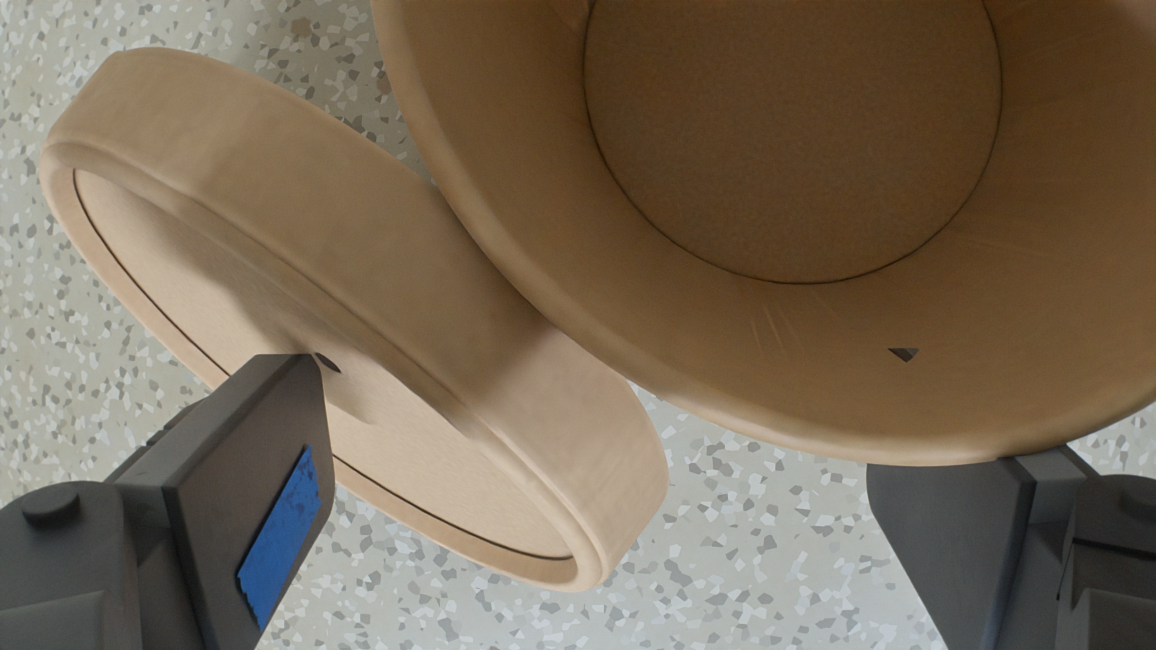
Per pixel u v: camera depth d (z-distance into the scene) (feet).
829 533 0.492
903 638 0.494
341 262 0.213
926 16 0.427
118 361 0.530
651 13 0.443
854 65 0.434
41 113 0.518
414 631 0.527
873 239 0.444
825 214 0.446
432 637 0.527
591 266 0.266
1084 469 0.227
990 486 0.215
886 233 0.443
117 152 0.219
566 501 0.256
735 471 0.494
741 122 0.445
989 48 0.425
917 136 0.435
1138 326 0.230
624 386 0.262
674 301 0.305
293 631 0.538
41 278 0.531
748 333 0.307
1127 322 0.237
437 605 0.523
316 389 0.316
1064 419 0.208
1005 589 0.207
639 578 0.507
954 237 0.418
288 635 0.539
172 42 0.501
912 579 0.273
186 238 0.278
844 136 0.440
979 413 0.226
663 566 0.505
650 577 0.506
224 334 0.376
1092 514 0.172
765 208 0.449
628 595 0.509
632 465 0.278
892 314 0.357
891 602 0.492
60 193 0.307
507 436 0.234
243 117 0.219
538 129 0.331
